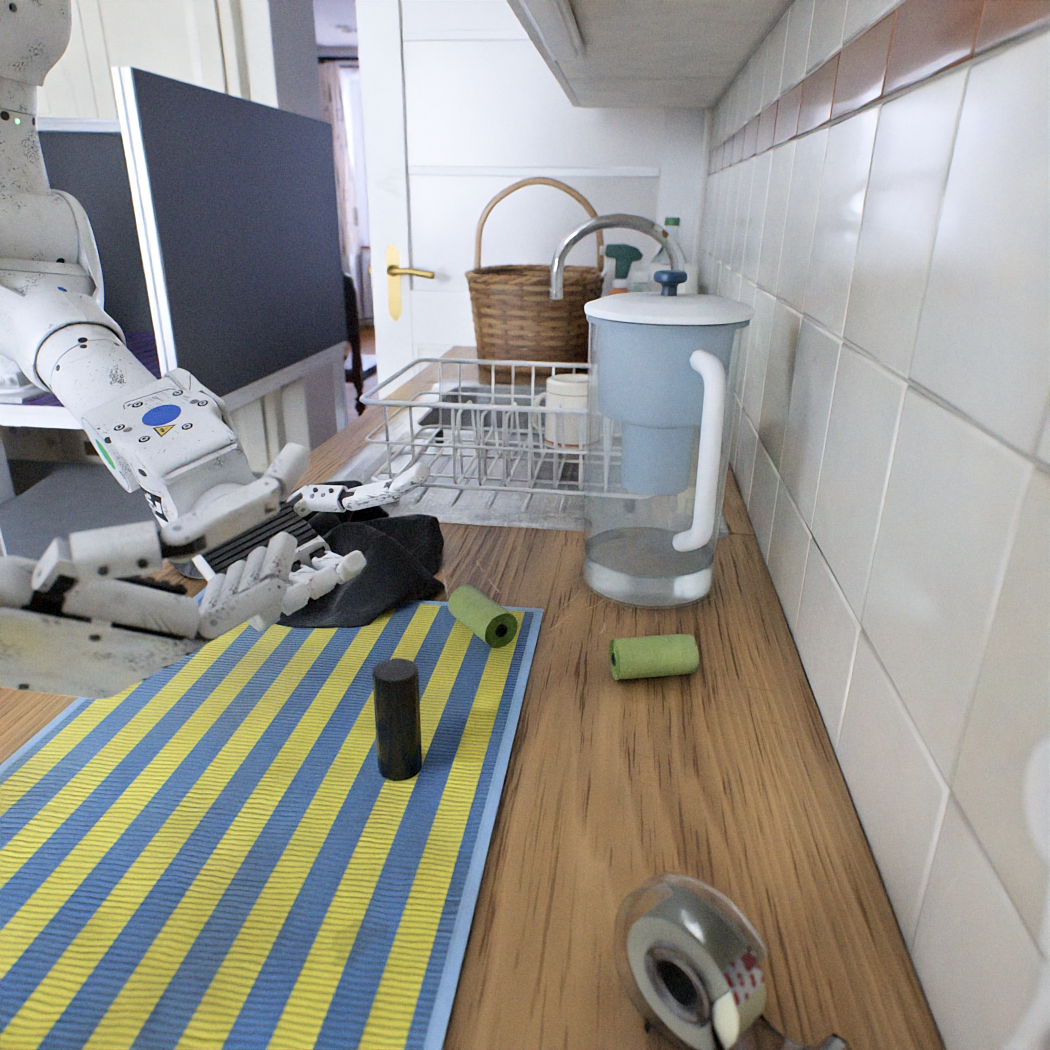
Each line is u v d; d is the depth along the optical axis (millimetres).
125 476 690
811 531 642
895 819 426
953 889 353
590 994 371
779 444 795
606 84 1491
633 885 429
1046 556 293
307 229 2558
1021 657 306
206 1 2729
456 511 942
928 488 407
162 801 480
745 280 1111
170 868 433
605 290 2099
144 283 2995
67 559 314
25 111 784
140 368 733
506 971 381
